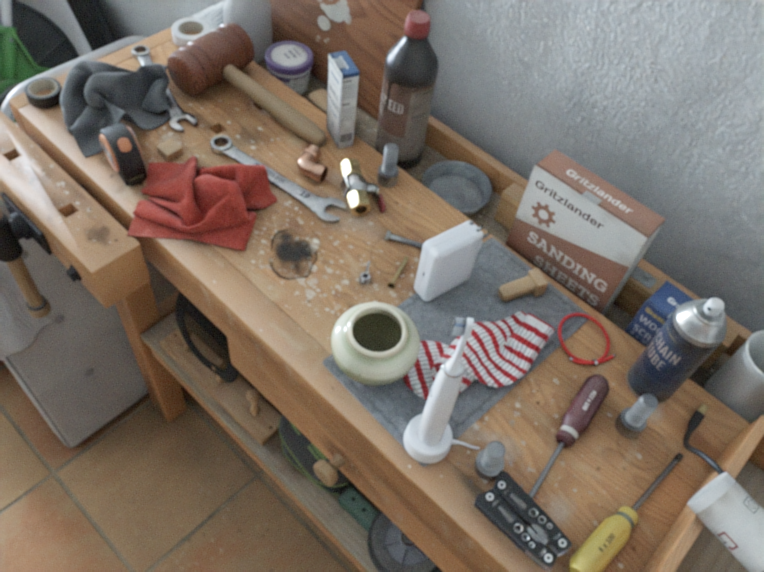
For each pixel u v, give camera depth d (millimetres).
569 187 827
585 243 859
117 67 1045
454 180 1082
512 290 882
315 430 891
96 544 1490
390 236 932
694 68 794
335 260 913
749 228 858
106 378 1556
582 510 741
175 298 1423
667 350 753
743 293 919
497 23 956
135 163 936
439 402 664
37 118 1021
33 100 1023
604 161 959
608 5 826
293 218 950
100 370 1530
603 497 752
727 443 804
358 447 807
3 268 1227
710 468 784
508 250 946
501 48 977
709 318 717
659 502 754
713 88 793
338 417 798
